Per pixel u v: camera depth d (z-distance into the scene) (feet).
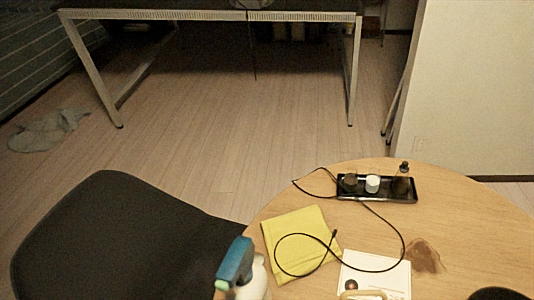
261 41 10.498
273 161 6.179
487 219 2.535
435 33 4.052
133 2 5.488
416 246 2.323
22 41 6.989
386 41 11.136
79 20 8.396
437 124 5.009
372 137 6.865
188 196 5.434
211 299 2.786
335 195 2.681
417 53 4.220
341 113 7.547
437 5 3.828
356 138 6.820
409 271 2.165
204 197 5.427
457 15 3.915
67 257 2.021
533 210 5.427
